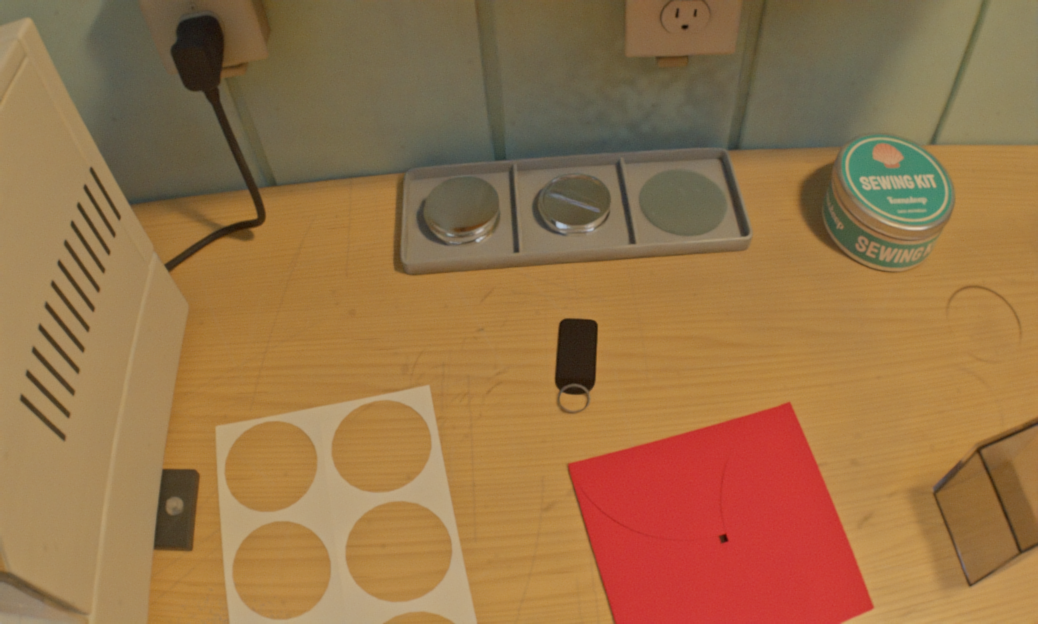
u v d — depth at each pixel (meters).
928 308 0.576
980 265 0.597
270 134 0.636
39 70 0.377
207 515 0.508
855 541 0.476
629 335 0.578
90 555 0.395
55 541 0.361
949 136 0.674
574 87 0.620
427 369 0.569
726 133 0.668
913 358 0.552
